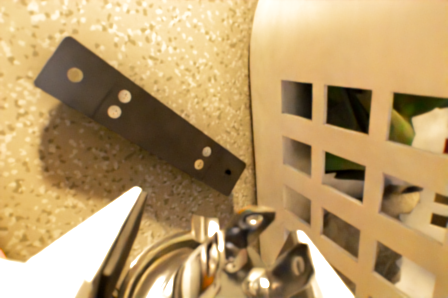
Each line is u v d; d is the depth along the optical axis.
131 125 0.151
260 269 0.067
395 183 0.385
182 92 0.183
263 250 0.253
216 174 0.189
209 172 0.186
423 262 0.119
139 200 0.075
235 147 0.218
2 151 0.137
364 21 0.118
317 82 0.149
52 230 0.158
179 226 0.206
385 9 0.110
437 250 0.112
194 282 0.057
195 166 0.179
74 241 0.054
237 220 0.059
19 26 0.130
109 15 0.150
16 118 0.137
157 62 0.169
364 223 0.142
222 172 0.192
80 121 0.153
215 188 0.192
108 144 0.165
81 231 0.057
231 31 0.193
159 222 0.196
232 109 0.208
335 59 0.135
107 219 0.063
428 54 0.099
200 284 0.053
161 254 0.082
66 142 0.152
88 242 0.055
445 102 0.273
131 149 0.173
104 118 0.142
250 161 0.231
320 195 0.167
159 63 0.170
